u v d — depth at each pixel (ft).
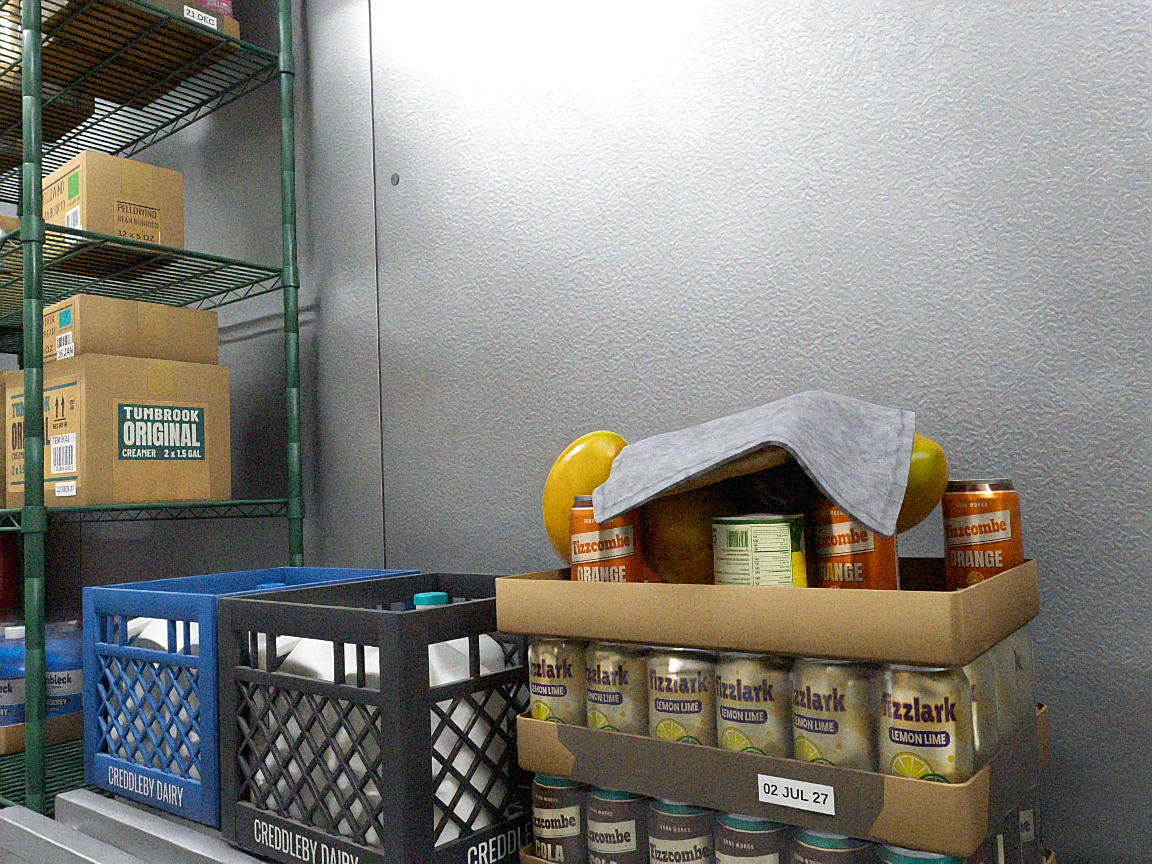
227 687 3.389
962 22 3.255
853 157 3.494
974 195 3.217
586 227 4.293
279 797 3.187
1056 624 3.026
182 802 3.644
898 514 2.557
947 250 3.270
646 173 4.088
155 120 6.375
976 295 3.205
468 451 4.745
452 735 2.960
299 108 5.739
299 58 5.750
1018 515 2.650
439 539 4.865
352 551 5.316
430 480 4.919
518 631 2.741
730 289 3.811
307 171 5.671
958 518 2.668
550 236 4.430
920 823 2.053
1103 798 2.931
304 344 5.651
